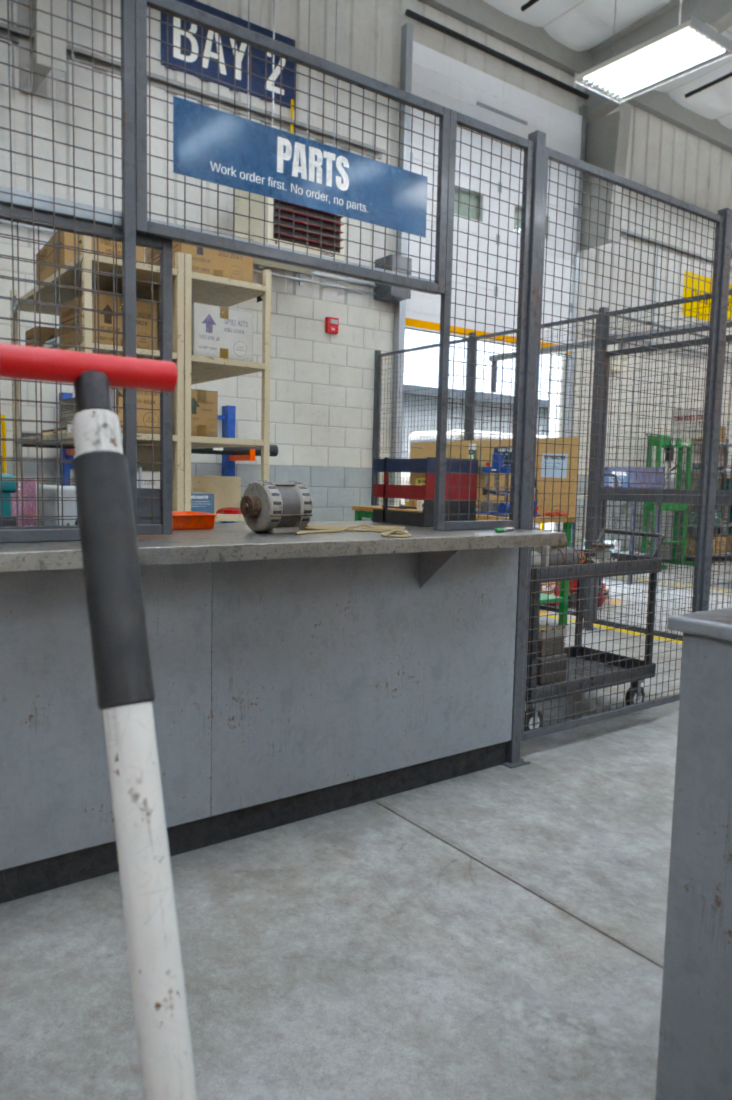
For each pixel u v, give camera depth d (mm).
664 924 2048
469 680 2991
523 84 9100
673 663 5020
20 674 2030
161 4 2097
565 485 6221
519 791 2899
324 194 2432
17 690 2029
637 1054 1580
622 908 2120
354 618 2645
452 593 2899
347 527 2678
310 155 2392
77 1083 1471
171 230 2168
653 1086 1497
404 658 2790
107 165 6453
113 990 1737
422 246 8345
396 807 2733
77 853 2180
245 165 2270
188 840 2377
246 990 1747
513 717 3150
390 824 2598
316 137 7554
